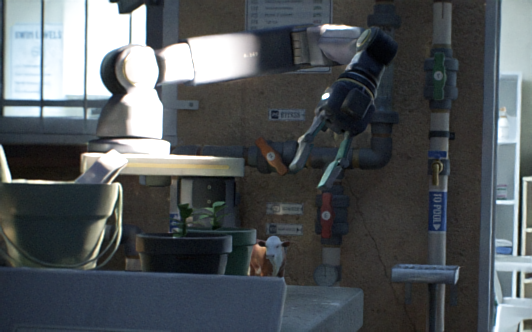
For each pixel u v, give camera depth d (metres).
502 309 4.603
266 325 0.914
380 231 2.966
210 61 1.750
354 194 2.975
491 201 2.914
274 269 1.402
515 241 6.102
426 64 2.809
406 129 2.946
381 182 2.962
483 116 2.910
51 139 3.120
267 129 3.011
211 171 1.669
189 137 3.050
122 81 1.664
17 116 3.161
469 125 2.917
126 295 0.948
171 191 2.945
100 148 1.657
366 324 2.980
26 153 3.095
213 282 0.944
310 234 2.999
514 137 6.453
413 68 2.938
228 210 1.719
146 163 1.644
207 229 1.320
